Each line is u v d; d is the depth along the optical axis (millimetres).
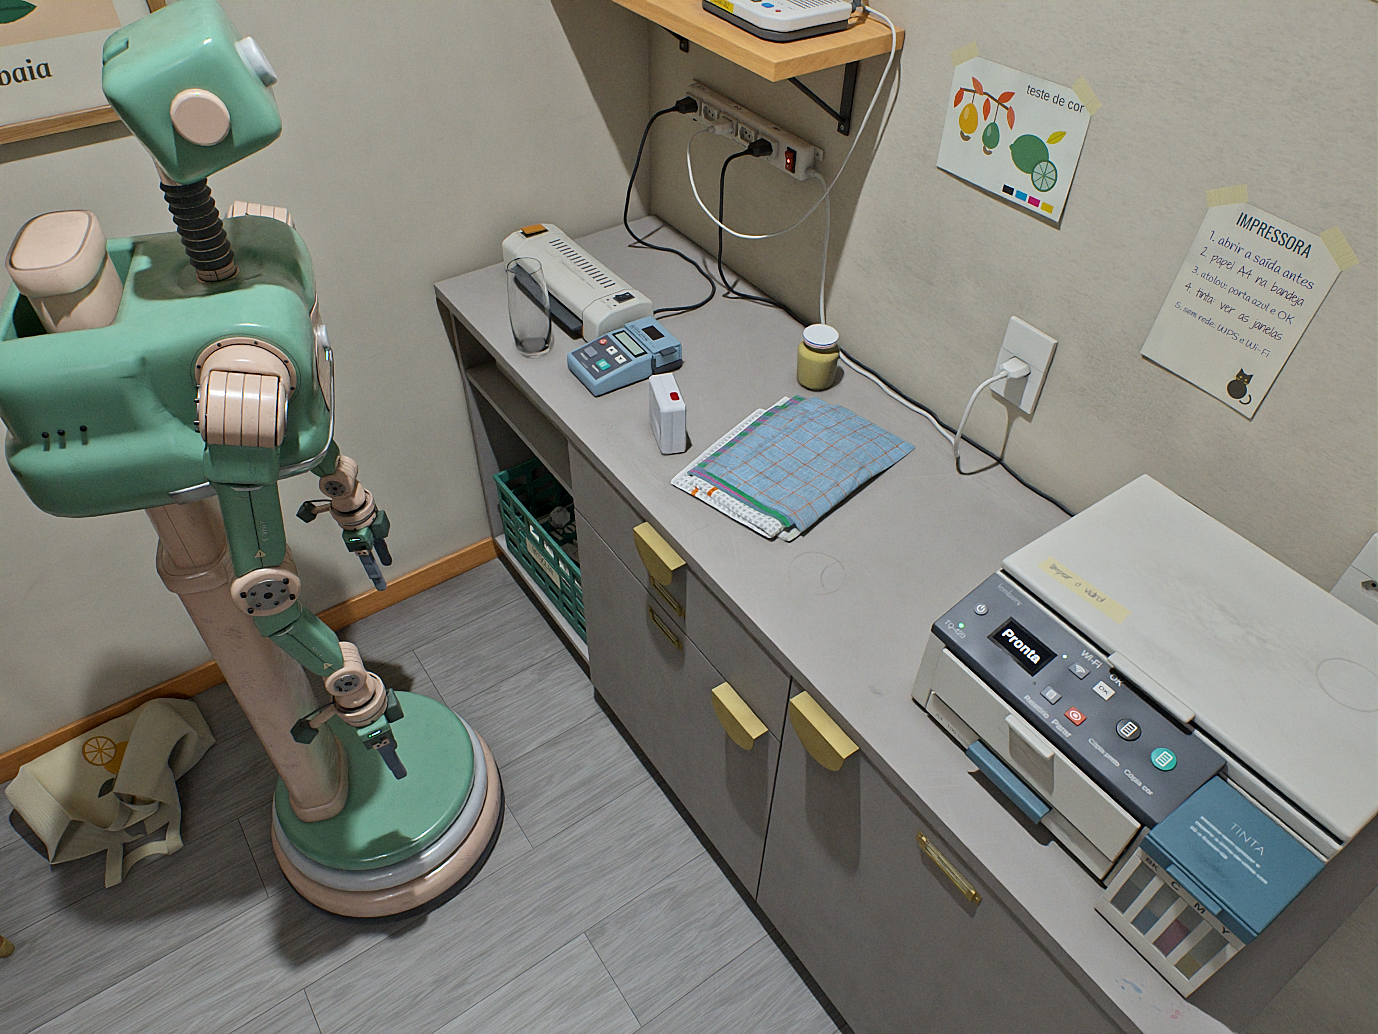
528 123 1700
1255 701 891
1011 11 1111
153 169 1396
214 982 1614
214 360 924
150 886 1731
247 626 1292
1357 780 833
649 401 1442
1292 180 932
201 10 846
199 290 980
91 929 1675
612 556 1545
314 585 2053
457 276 1778
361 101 1510
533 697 2035
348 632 2154
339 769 1661
